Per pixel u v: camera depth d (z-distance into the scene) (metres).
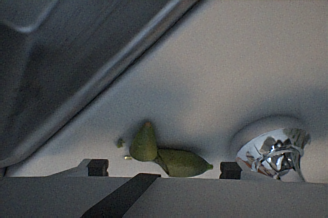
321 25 0.158
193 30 0.145
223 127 0.210
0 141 0.204
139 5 0.154
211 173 0.257
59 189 0.115
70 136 0.186
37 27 0.295
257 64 0.170
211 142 0.221
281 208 0.106
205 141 0.219
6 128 0.212
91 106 0.174
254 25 0.149
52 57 0.222
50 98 0.186
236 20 0.145
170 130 0.201
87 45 0.182
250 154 0.210
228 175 0.164
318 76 0.187
